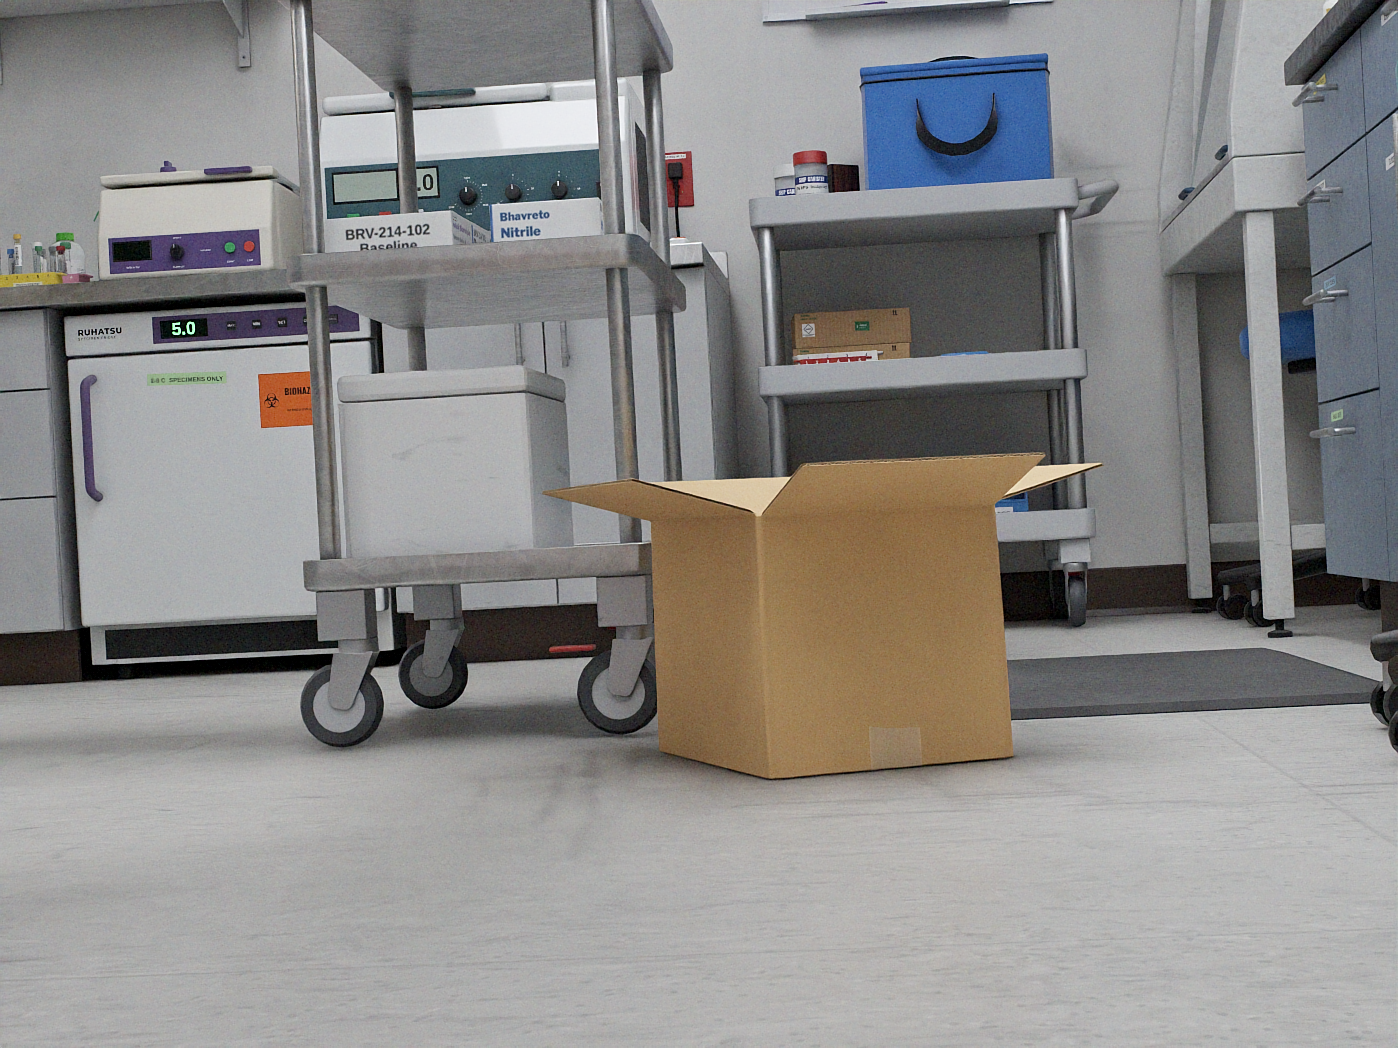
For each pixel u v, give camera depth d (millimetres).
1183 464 4614
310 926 1377
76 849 1804
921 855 1531
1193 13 4611
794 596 2031
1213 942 1176
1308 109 3527
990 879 1415
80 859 1743
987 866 1468
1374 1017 989
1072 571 4272
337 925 1375
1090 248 4706
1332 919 1221
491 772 2226
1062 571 4712
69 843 1845
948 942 1215
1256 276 3674
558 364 4134
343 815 1936
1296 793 1745
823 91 4751
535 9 2668
